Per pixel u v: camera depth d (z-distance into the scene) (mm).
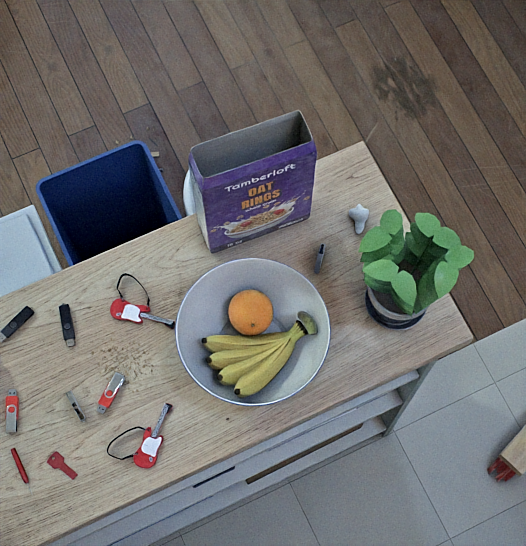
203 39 2889
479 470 2518
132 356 1647
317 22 2918
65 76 2837
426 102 2845
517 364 2609
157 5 2920
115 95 2823
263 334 1631
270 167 1474
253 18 2916
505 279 2683
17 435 1600
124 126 2793
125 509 1834
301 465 2411
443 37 2915
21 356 1641
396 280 1428
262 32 2902
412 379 1932
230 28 2903
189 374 1538
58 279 1685
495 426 2555
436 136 2812
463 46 2907
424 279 1488
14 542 1548
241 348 1605
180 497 2081
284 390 1586
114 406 1620
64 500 1570
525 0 2963
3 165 2745
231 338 1609
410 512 2480
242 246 1714
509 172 2784
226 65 2864
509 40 2918
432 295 1453
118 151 2221
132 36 2885
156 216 2558
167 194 2187
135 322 1659
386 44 2902
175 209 2176
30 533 1553
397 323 1661
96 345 1651
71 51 2863
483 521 2479
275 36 2899
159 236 1715
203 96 2830
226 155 1530
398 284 1426
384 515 2476
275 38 2897
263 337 1622
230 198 1521
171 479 1586
